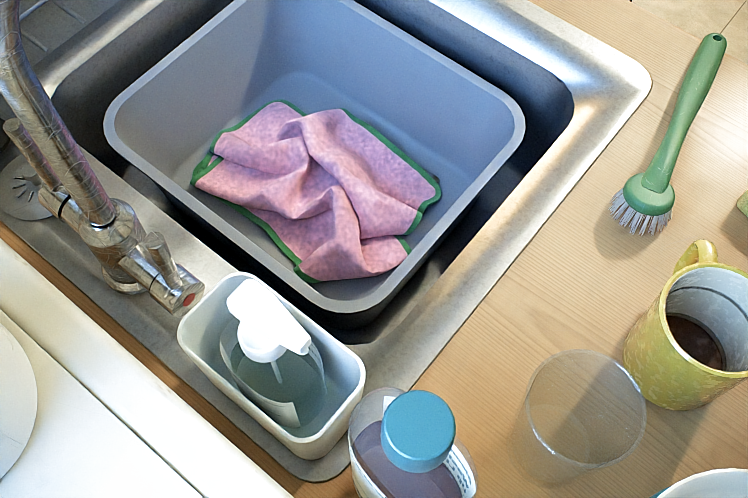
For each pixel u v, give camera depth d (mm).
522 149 817
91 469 375
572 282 611
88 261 614
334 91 893
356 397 485
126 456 378
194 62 777
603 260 620
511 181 842
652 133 680
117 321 591
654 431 555
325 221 799
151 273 548
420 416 331
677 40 732
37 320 412
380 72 822
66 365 402
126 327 588
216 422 557
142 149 771
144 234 570
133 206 639
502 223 633
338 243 745
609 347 585
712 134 680
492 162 698
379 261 771
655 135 679
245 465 377
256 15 814
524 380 573
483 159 797
